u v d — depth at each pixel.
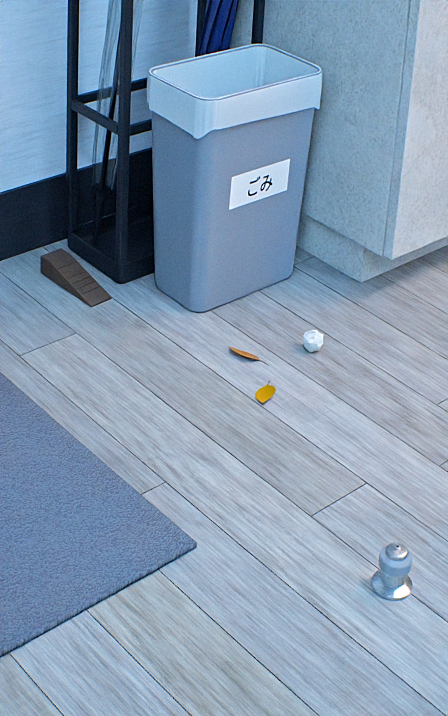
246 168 1.796
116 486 1.479
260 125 1.780
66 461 1.514
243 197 1.815
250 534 1.434
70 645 1.261
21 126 1.902
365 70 1.838
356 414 1.660
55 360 1.723
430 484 1.537
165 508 1.464
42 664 1.235
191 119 1.713
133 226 2.081
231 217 1.815
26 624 1.270
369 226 1.917
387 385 1.726
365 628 1.312
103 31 1.946
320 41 1.896
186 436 1.591
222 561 1.391
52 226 2.010
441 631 1.314
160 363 1.735
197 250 1.806
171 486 1.501
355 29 1.832
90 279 1.898
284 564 1.393
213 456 1.558
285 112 1.797
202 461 1.548
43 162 1.959
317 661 1.266
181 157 1.766
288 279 1.972
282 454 1.572
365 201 1.910
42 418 1.587
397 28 1.766
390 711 1.212
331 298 1.929
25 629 1.263
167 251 1.860
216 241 1.813
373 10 1.793
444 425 1.651
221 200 1.785
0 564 1.347
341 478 1.537
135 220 2.095
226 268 1.853
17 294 1.873
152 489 1.493
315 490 1.513
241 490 1.503
